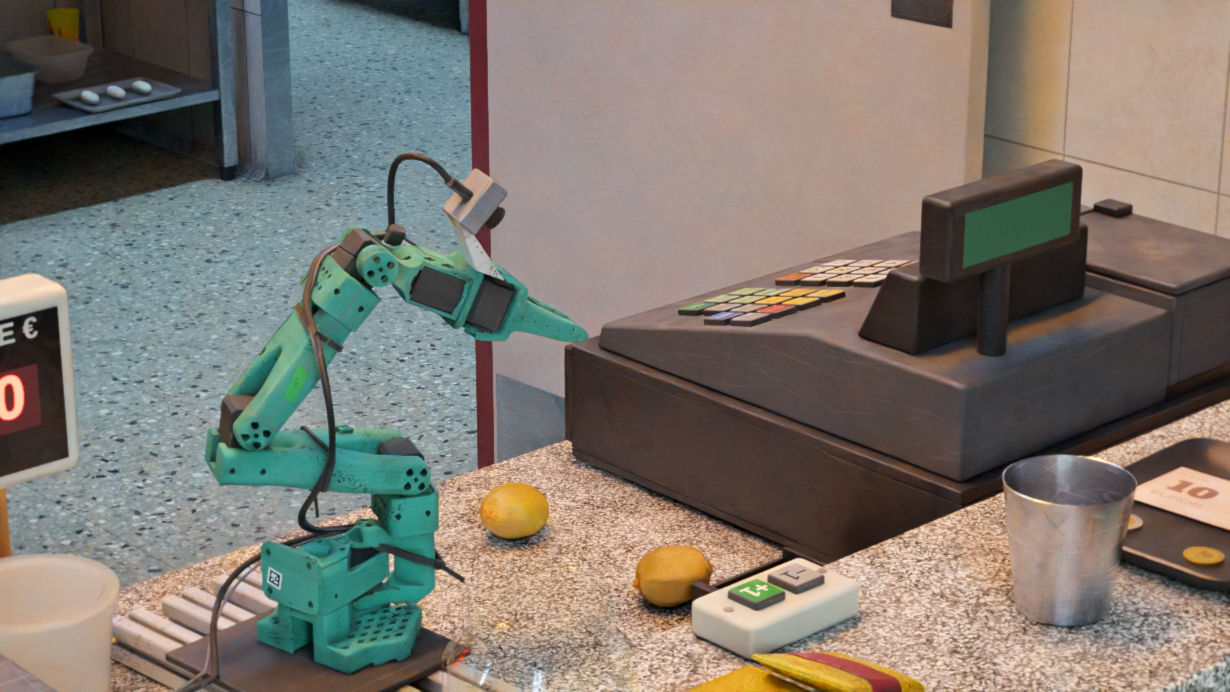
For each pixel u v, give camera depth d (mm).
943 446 1871
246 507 4403
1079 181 1907
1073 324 1967
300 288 5493
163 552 4230
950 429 1862
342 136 6633
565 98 3886
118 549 4241
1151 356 1992
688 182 3745
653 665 1446
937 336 1912
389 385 4950
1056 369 1911
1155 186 3416
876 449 1923
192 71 6403
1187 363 2028
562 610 1914
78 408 4836
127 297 5437
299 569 1724
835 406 1944
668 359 2073
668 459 2086
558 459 2188
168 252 5726
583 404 2151
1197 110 3339
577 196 3919
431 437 4701
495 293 1728
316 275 1719
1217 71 3303
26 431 1367
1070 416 1938
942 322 1912
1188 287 2002
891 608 1515
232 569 1981
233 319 5307
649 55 3740
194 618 1838
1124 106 3424
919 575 1557
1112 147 3454
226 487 4484
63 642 1830
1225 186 3334
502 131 4003
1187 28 3322
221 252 5726
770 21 3560
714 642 1467
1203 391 2044
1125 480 1502
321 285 1703
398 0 8145
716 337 2025
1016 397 1886
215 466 1720
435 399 4881
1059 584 1478
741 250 3703
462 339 5194
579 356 2140
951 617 1503
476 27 4063
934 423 1872
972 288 1926
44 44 6280
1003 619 1501
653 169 3790
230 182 6241
